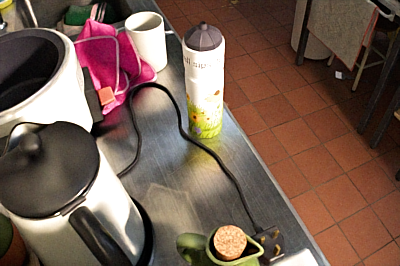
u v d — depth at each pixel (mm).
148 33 656
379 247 1352
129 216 409
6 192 297
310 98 1923
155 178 571
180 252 355
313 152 1681
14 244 424
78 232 296
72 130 347
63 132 344
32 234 313
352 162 1641
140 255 452
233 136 629
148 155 601
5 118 428
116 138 625
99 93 631
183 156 600
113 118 656
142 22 717
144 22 718
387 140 1730
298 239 502
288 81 2012
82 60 675
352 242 1374
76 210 306
